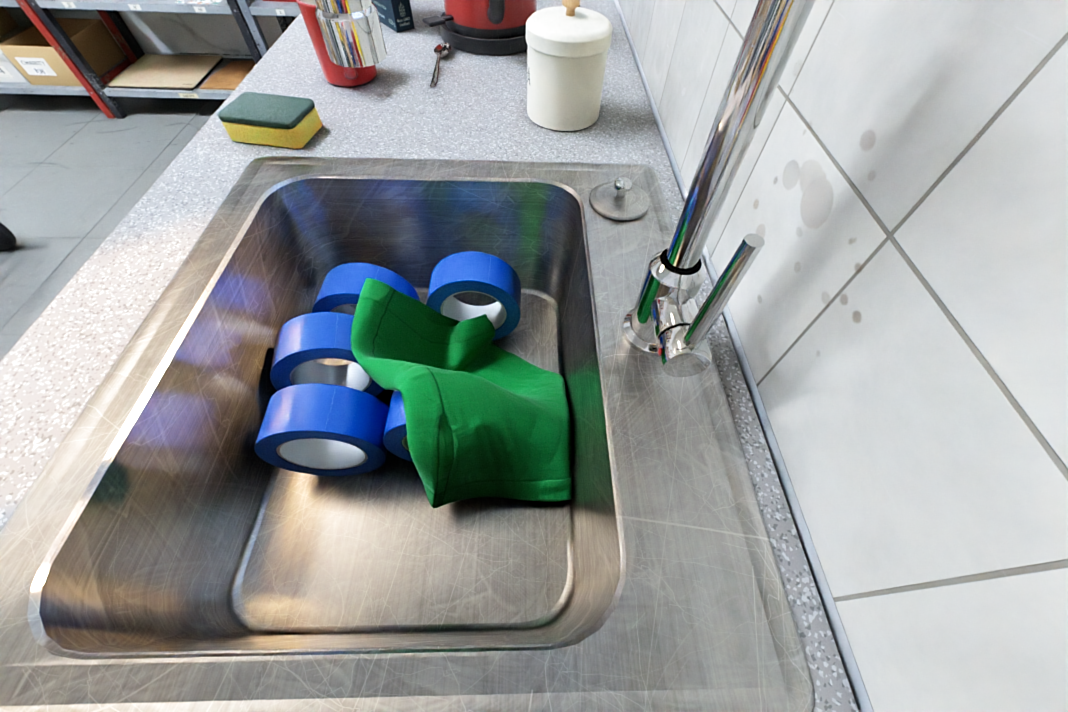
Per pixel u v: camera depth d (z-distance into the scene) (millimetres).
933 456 194
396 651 235
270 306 467
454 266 492
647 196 475
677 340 284
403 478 462
